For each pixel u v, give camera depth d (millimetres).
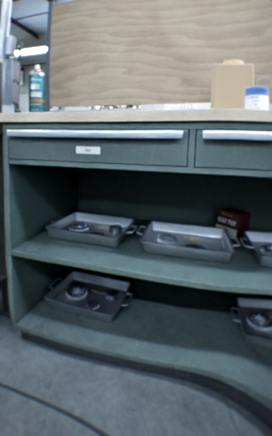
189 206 1250
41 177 1068
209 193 1216
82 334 906
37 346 945
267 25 1126
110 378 802
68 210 1330
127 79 1362
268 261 781
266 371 740
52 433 663
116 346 847
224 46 1201
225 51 1203
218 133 637
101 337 893
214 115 648
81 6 1400
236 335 874
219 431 694
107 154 757
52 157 815
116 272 789
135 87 1353
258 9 1130
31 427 675
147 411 701
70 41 1440
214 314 1021
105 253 896
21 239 961
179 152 694
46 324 952
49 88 1506
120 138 741
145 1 1292
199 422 697
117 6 1339
